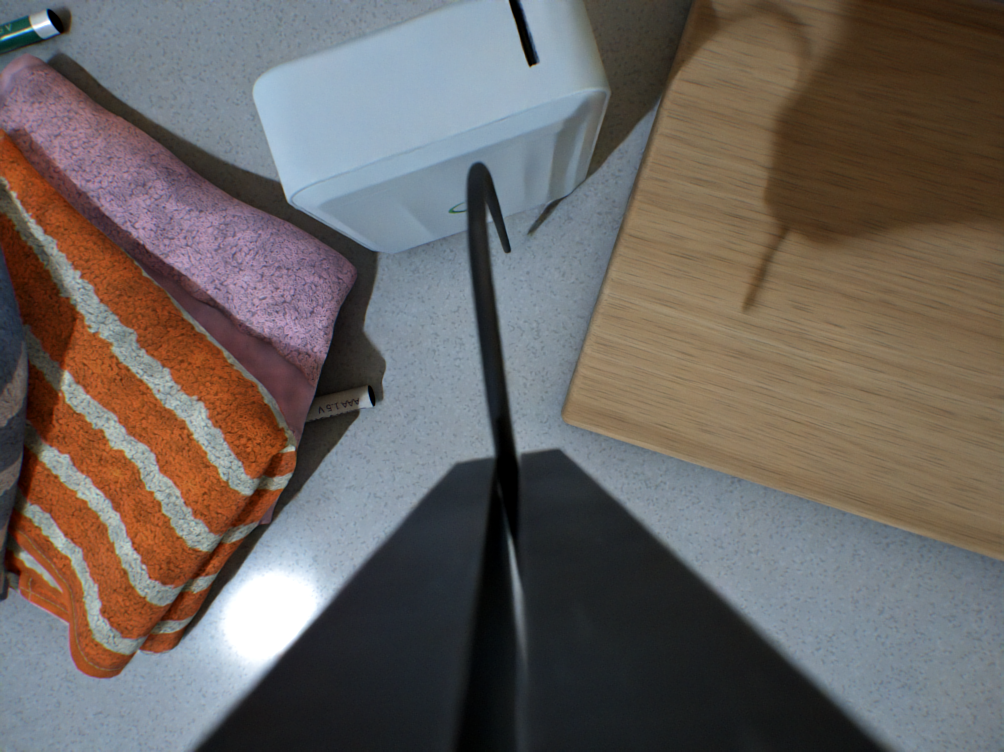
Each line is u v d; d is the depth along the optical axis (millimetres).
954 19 302
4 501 291
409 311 340
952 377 309
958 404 310
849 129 307
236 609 352
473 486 96
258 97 210
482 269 108
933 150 305
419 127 203
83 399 287
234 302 305
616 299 316
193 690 355
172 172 319
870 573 333
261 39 338
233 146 341
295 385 313
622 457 337
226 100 340
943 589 331
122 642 297
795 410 314
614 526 70
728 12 307
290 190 210
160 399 280
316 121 204
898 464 312
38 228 297
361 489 345
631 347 317
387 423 343
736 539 336
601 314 317
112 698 358
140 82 342
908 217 307
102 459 291
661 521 337
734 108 309
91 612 297
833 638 335
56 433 292
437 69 202
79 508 298
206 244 304
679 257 313
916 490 312
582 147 248
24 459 299
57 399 289
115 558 292
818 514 333
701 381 315
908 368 310
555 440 339
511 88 201
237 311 305
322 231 340
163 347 282
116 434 288
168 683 355
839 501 315
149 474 286
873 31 304
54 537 306
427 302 339
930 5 303
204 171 342
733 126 310
